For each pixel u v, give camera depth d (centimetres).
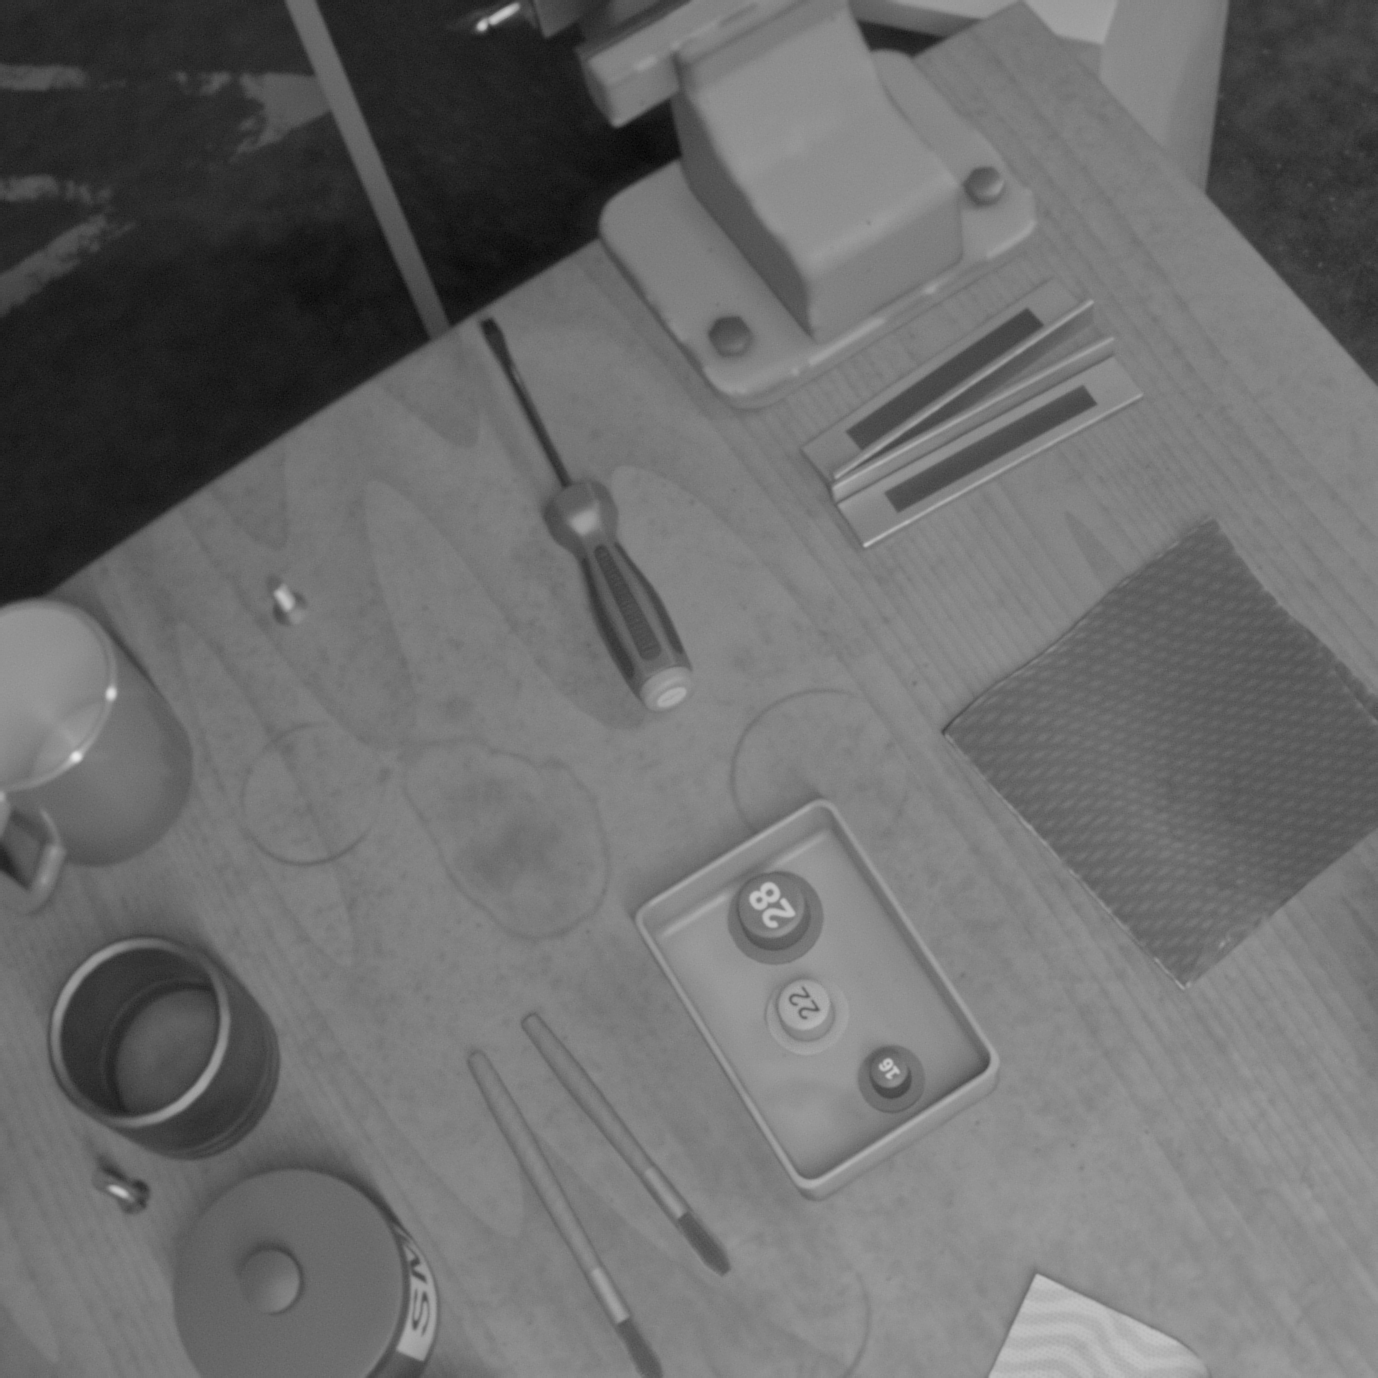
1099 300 94.0
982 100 96.8
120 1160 82.3
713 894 85.5
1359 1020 85.7
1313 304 197.7
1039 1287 81.4
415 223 133.2
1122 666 87.9
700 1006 84.5
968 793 87.6
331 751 87.2
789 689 88.5
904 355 92.9
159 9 203.9
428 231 133.9
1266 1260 83.0
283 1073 83.5
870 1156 81.0
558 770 87.3
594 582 87.2
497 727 87.7
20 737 84.4
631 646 86.0
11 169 198.2
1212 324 93.9
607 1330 81.4
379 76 118.4
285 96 201.0
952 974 85.6
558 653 88.6
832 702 88.4
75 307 193.9
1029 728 86.4
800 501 90.8
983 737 86.7
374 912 85.4
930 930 86.0
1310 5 207.4
